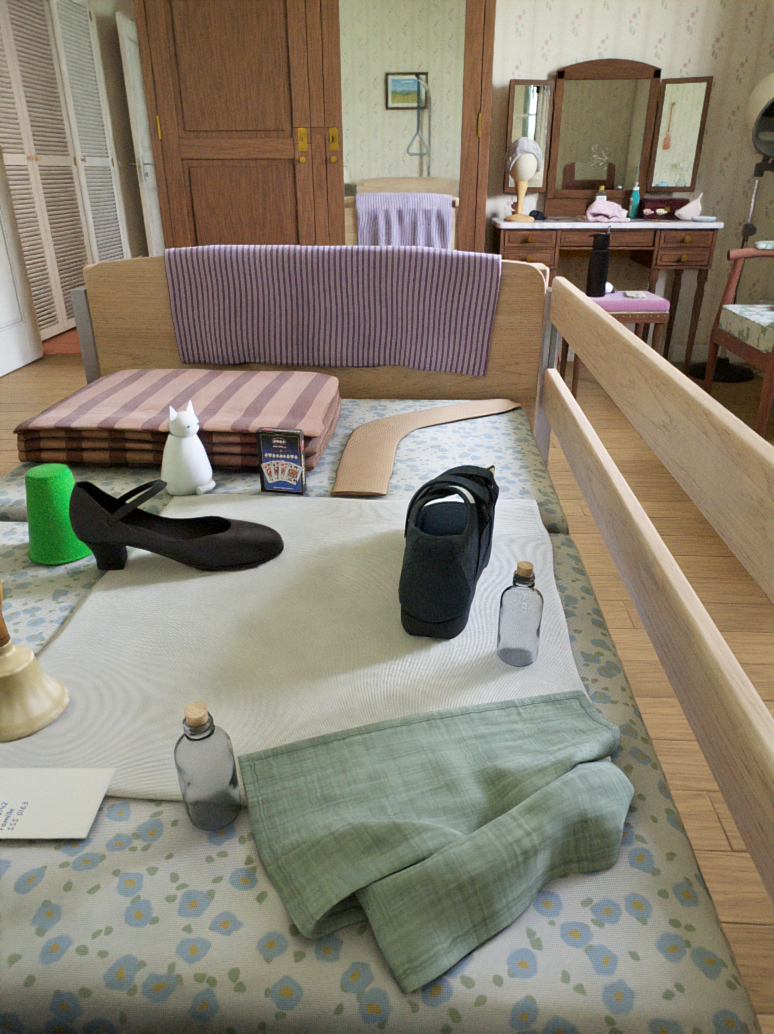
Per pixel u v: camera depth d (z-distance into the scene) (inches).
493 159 144.70
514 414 55.67
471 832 20.28
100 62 209.61
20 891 18.75
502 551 35.15
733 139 140.88
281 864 19.22
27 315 159.51
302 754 22.87
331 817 20.41
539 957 17.20
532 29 135.00
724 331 124.29
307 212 129.11
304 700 25.31
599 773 20.40
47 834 20.18
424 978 16.44
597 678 26.65
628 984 16.65
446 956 16.87
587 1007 16.31
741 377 144.54
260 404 47.36
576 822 19.27
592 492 41.27
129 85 213.19
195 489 41.36
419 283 56.74
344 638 28.67
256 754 22.87
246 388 50.81
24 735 23.59
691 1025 16.08
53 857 19.68
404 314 58.04
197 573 33.36
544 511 39.83
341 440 50.38
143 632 29.10
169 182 128.24
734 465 22.30
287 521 38.25
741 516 21.73
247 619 29.91
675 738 54.02
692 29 133.63
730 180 143.97
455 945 17.10
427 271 56.38
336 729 23.99
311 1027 16.45
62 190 190.01
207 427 43.40
